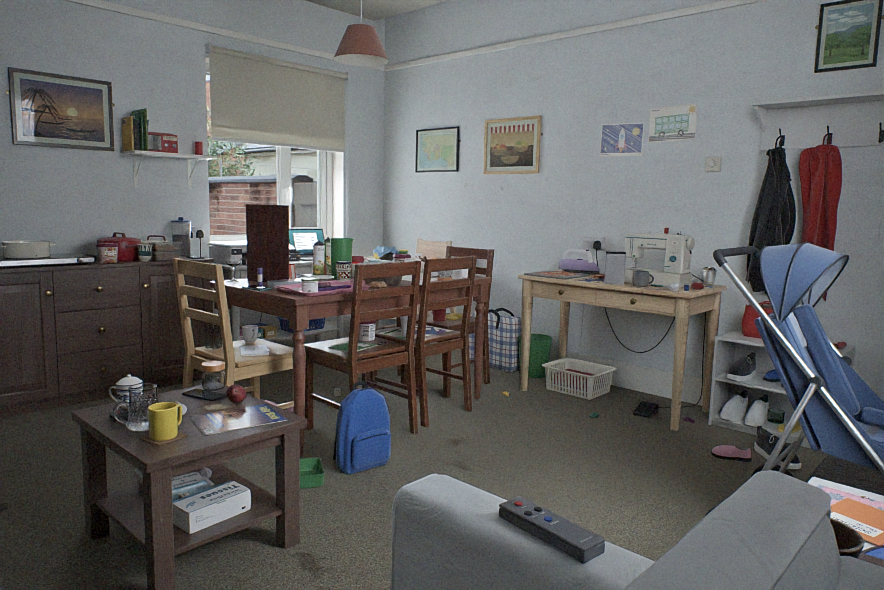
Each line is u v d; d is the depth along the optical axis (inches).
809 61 131.95
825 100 125.09
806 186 131.58
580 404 151.49
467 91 194.76
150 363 153.56
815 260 81.55
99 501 86.38
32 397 135.84
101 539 87.13
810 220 129.68
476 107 192.87
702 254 150.15
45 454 115.27
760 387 131.54
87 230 155.87
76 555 83.11
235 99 179.69
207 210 177.81
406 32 210.41
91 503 86.27
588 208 169.71
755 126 140.01
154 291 152.62
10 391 132.98
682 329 131.78
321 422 135.18
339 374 173.06
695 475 112.48
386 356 124.92
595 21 163.97
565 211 174.61
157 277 152.87
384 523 93.20
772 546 19.71
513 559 37.52
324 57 199.80
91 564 81.16
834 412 78.75
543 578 36.06
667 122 153.26
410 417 129.76
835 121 129.02
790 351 80.82
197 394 93.45
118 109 158.13
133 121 155.68
